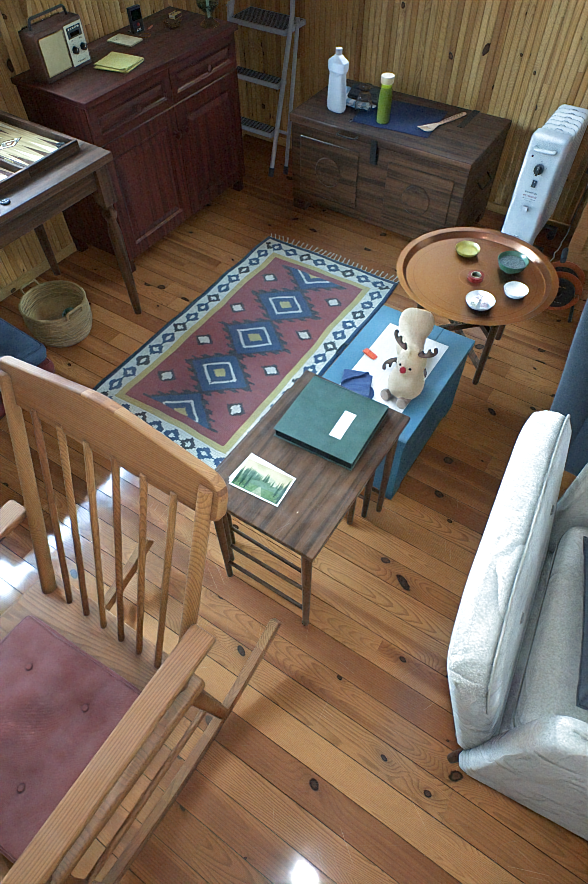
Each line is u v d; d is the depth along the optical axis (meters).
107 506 2.101
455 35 2.787
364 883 1.447
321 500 1.502
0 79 2.382
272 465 1.569
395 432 1.637
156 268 2.953
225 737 1.641
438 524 2.047
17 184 2.017
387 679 1.732
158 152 2.705
